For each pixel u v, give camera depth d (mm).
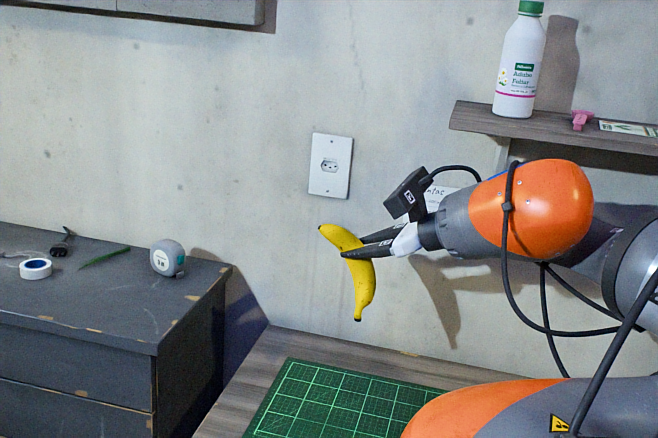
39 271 1180
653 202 1091
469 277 1216
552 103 1078
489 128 957
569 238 816
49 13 1243
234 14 1104
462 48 1083
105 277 1214
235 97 1209
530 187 818
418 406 1119
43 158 1356
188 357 1200
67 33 1248
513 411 485
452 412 509
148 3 1134
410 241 935
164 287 1197
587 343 1203
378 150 1176
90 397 1106
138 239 1366
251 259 1316
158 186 1312
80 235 1399
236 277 1339
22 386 1137
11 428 1179
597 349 1202
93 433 1133
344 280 1281
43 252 1291
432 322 1265
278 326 1332
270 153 1229
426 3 1073
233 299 1359
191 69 1211
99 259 1267
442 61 1098
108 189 1343
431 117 1134
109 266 1257
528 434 458
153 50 1217
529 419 473
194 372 1242
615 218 1115
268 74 1179
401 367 1230
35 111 1323
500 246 857
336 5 1109
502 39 1063
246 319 1368
